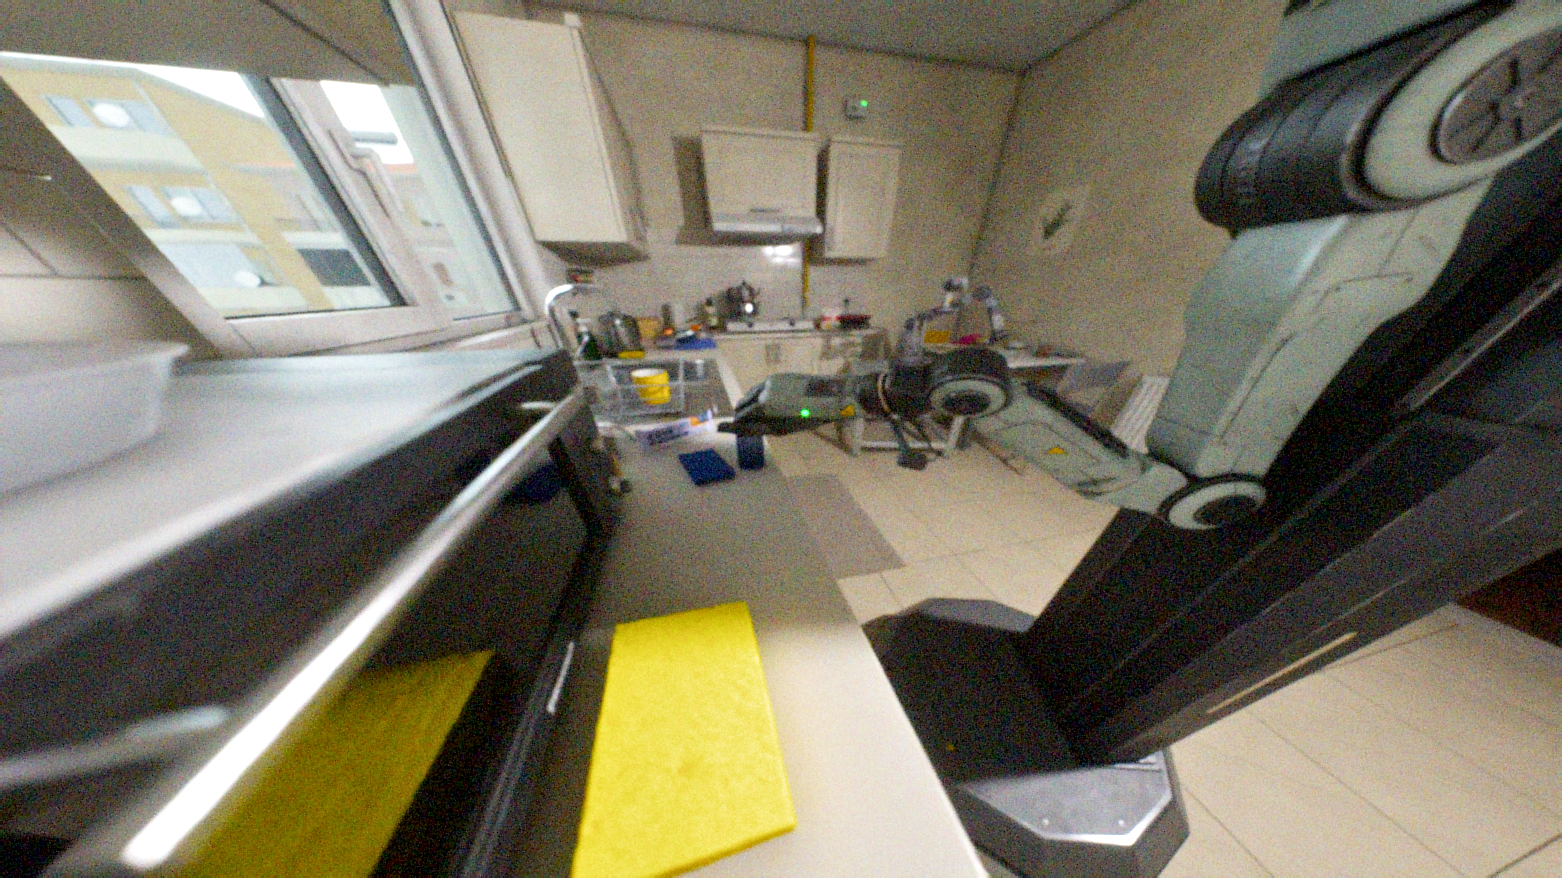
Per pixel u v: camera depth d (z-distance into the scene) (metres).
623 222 1.371
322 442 0.149
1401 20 0.205
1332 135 0.215
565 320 1.517
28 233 0.298
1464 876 0.651
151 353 0.166
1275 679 0.437
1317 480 0.357
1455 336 0.287
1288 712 0.900
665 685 0.241
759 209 1.997
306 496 0.117
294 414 0.182
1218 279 0.313
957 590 1.263
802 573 0.383
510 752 0.200
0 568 0.083
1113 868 0.544
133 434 0.138
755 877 0.187
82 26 0.234
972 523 1.616
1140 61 1.656
